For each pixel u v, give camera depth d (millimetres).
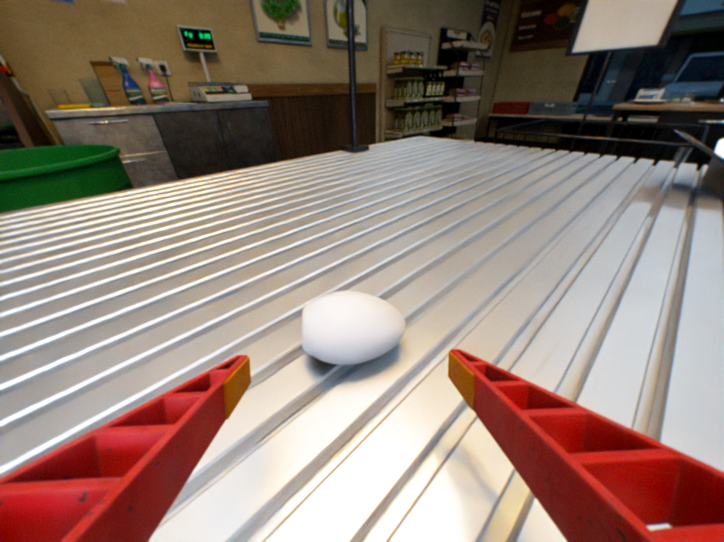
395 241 308
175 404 80
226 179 553
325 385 168
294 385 160
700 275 240
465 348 179
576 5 3899
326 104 2947
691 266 252
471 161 640
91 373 170
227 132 1906
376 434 136
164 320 213
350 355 149
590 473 56
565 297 220
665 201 391
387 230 333
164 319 213
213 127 1839
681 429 134
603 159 619
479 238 309
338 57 2835
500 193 439
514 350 192
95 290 244
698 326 190
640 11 722
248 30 2236
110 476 66
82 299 233
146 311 218
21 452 133
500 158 666
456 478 120
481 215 365
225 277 256
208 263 284
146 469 55
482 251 285
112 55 1802
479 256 276
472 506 111
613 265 257
